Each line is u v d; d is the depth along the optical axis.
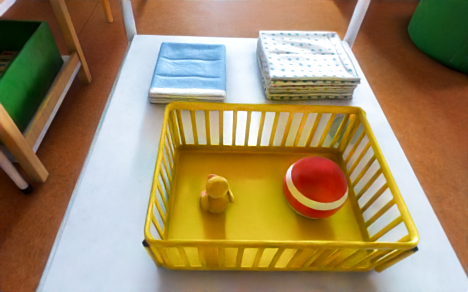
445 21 1.057
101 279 0.388
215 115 0.596
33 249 0.624
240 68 0.702
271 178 0.498
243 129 0.574
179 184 0.484
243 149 0.528
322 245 0.318
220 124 0.486
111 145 0.535
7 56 0.823
